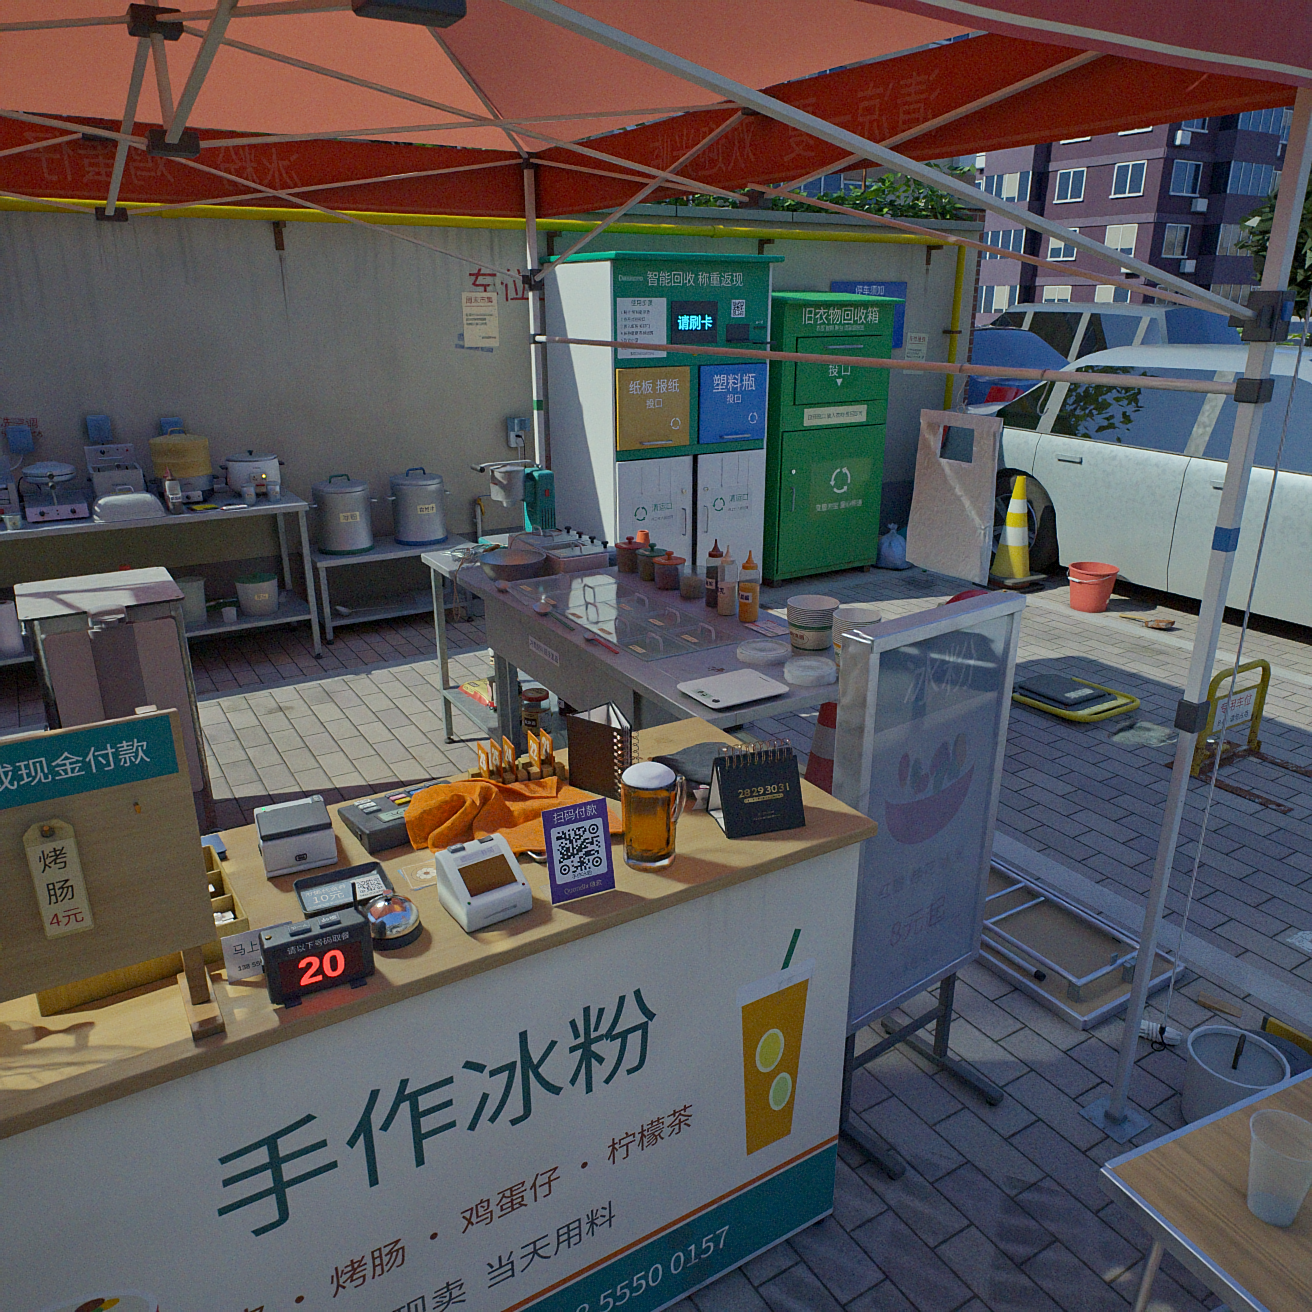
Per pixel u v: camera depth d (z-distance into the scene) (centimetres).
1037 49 201.3
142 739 111.0
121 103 305.3
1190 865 329.7
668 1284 180.0
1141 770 396.2
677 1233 177.1
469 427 588.9
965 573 234.9
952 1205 205.9
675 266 537.3
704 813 173.7
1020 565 635.4
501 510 614.4
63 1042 120.2
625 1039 156.8
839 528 654.9
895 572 682.9
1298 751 412.8
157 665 301.5
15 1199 113.9
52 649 285.3
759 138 276.5
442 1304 152.8
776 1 216.7
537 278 392.4
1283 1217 138.5
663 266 533.6
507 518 617.9
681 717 230.9
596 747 177.1
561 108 326.0
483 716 385.4
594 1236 166.1
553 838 146.0
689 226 614.6
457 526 602.6
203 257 494.3
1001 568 639.4
